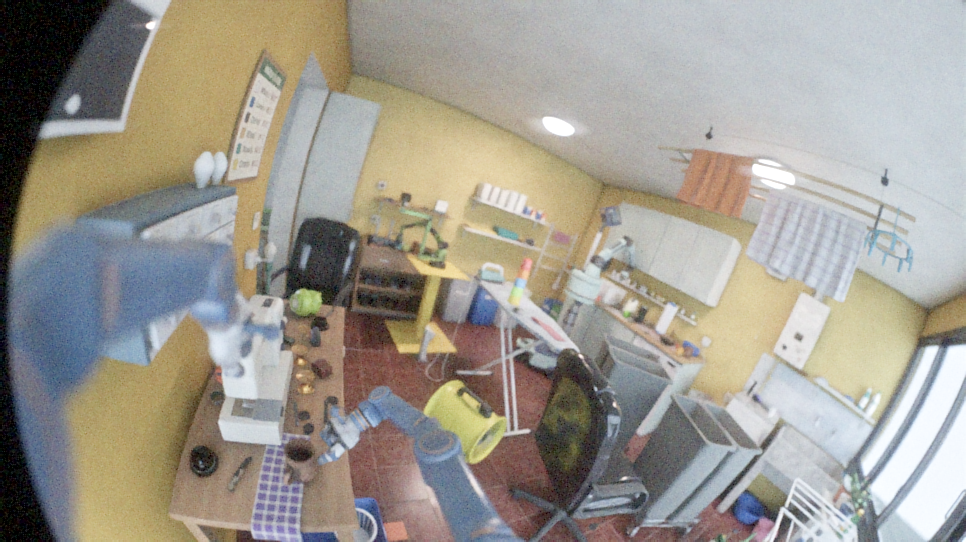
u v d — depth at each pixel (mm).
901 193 602
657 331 3116
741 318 2610
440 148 2908
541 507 1563
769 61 598
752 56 629
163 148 210
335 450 580
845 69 377
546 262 4422
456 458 488
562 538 1448
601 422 960
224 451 454
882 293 1451
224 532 502
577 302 3136
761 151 1240
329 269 1814
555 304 4411
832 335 1845
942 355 696
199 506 291
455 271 2855
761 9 399
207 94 281
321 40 834
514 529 1416
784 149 1071
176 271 109
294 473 507
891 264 1137
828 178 1005
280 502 456
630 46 938
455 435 543
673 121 1485
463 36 1212
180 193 279
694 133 1500
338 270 1822
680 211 3262
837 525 847
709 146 1561
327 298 1886
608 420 939
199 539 278
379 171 2683
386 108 2382
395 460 1538
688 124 1428
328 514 510
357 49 1455
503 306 2109
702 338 2940
